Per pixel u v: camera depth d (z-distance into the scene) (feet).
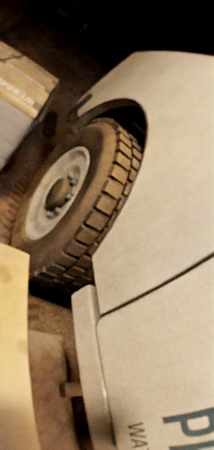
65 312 3.791
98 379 1.305
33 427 0.266
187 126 1.705
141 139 5.239
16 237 3.377
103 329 1.436
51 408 1.353
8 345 0.352
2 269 0.444
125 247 1.644
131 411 1.004
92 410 1.201
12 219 4.055
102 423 1.098
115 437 0.960
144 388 1.039
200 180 1.409
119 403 1.080
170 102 2.028
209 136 1.494
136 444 0.850
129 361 1.191
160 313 1.208
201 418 0.746
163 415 0.878
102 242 1.847
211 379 0.835
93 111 3.654
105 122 2.976
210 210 1.272
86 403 1.262
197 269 1.172
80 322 1.661
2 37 7.171
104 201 2.202
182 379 0.932
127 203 1.831
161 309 1.215
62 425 1.291
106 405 1.167
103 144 2.552
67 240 2.289
